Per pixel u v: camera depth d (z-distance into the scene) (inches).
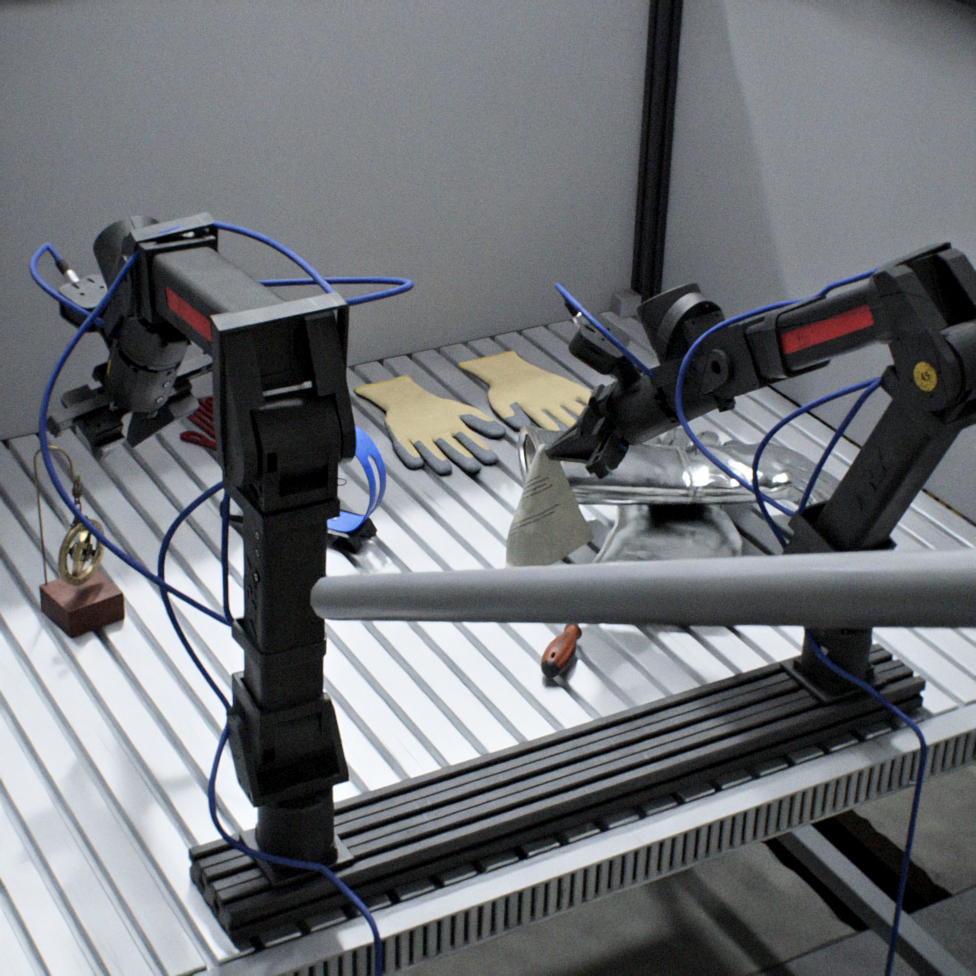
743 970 103.69
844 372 90.74
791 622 19.75
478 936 64.46
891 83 83.61
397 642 75.98
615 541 79.81
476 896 63.75
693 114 96.74
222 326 53.95
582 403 92.94
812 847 99.03
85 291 67.88
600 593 22.85
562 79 95.37
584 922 106.54
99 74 83.82
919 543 83.94
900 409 64.70
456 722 72.05
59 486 60.24
